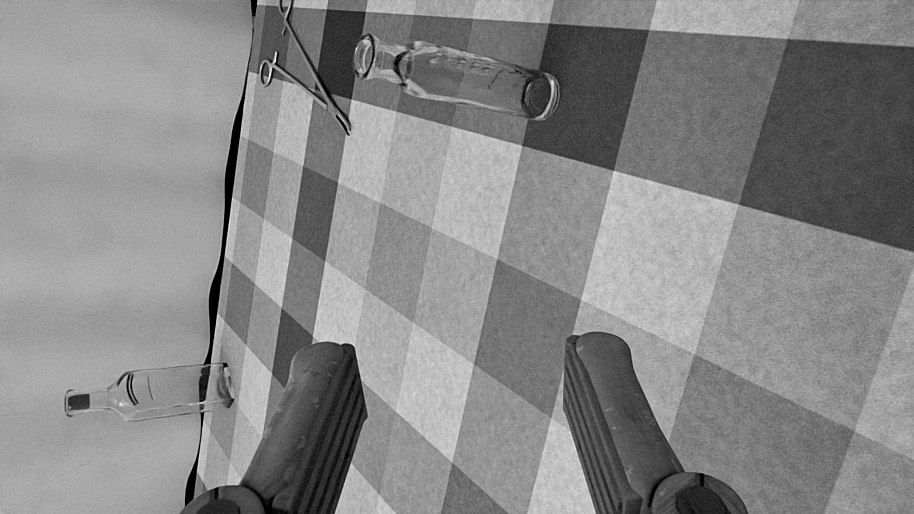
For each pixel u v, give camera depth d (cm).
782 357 26.2
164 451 77.0
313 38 58.2
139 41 63.2
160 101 67.2
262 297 65.7
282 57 63.2
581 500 33.9
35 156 63.0
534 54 37.2
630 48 32.1
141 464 76.1
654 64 31.1
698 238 29.1
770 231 26.7
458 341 41.9
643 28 31.6
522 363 37.4
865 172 24.0
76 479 72.3
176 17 64.3
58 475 70.7
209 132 71.6
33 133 62.2
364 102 51.3
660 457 11.7
